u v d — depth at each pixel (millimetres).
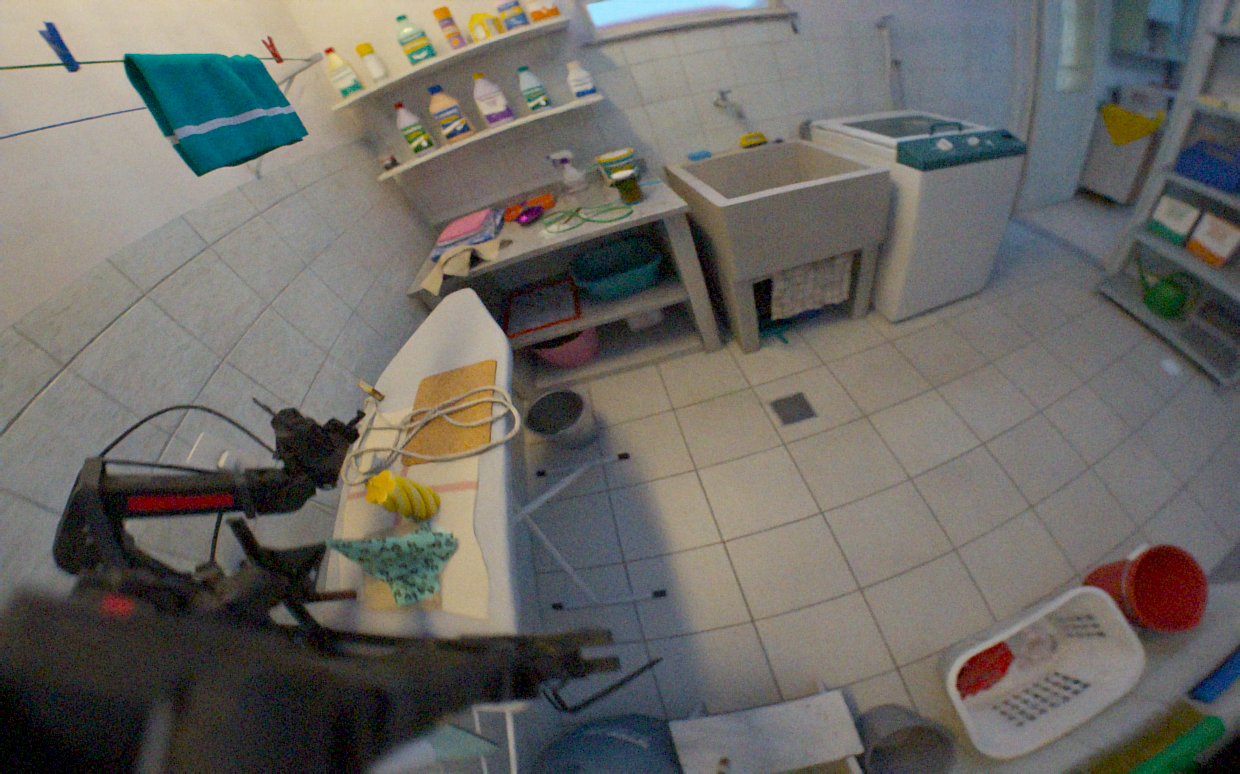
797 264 1262
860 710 469
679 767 354
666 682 685
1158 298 880
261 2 539
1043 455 864
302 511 489
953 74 1259
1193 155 517
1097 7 712
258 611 161
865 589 782
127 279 305
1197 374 689
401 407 707
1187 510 424
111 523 146
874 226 1187
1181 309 848
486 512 475
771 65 1230
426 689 94
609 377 1775
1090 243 1487
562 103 1254
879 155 1112
